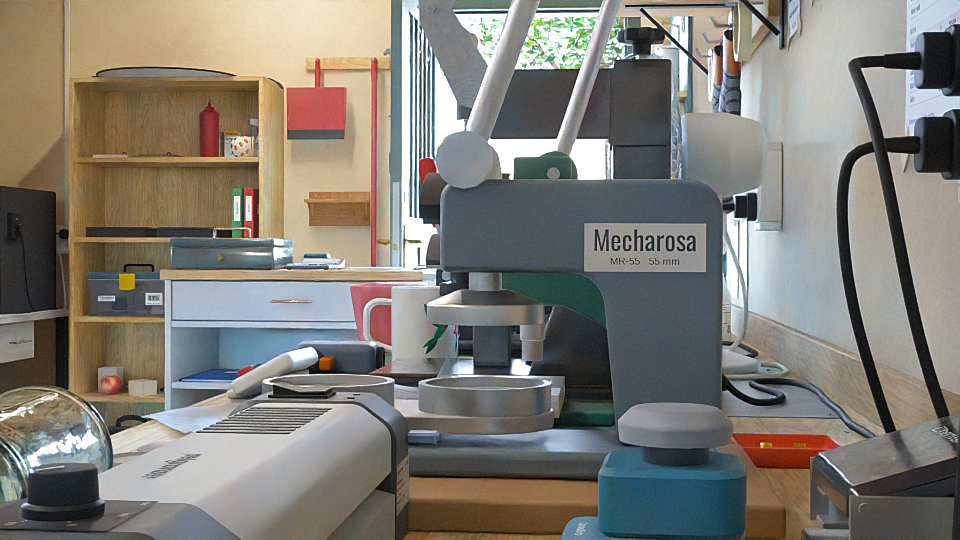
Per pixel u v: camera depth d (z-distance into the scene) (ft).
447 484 2.382
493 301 2.500
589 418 3.317
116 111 18.397
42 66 18.521
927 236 3.326
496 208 2.513
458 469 2.441
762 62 6.821
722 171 5.115
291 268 12.460
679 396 2.485
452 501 2.246
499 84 2.564
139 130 18.369
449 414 2.487
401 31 15.257
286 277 12.339
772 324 5.924
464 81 4.493
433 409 2.513
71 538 1.105
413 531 2.257
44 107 18.527
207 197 18.291
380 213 18.093
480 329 4.504
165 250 18.360
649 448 1.981
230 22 18.253
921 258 3.387
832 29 4.734
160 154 17.415
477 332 4.506
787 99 5.884
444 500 2.248
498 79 2.563
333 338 13.952
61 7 18.481
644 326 2.489
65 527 1.118
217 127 17.417
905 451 1.893
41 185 18.546
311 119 17.872
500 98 2.573
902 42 3.616
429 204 4.299
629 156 4.421
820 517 2.067
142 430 3.503
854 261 4.292
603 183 2.494
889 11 3.784
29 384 18.609
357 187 18.118
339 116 17.833
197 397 13.333
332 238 18.163
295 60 18.175
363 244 18.122
